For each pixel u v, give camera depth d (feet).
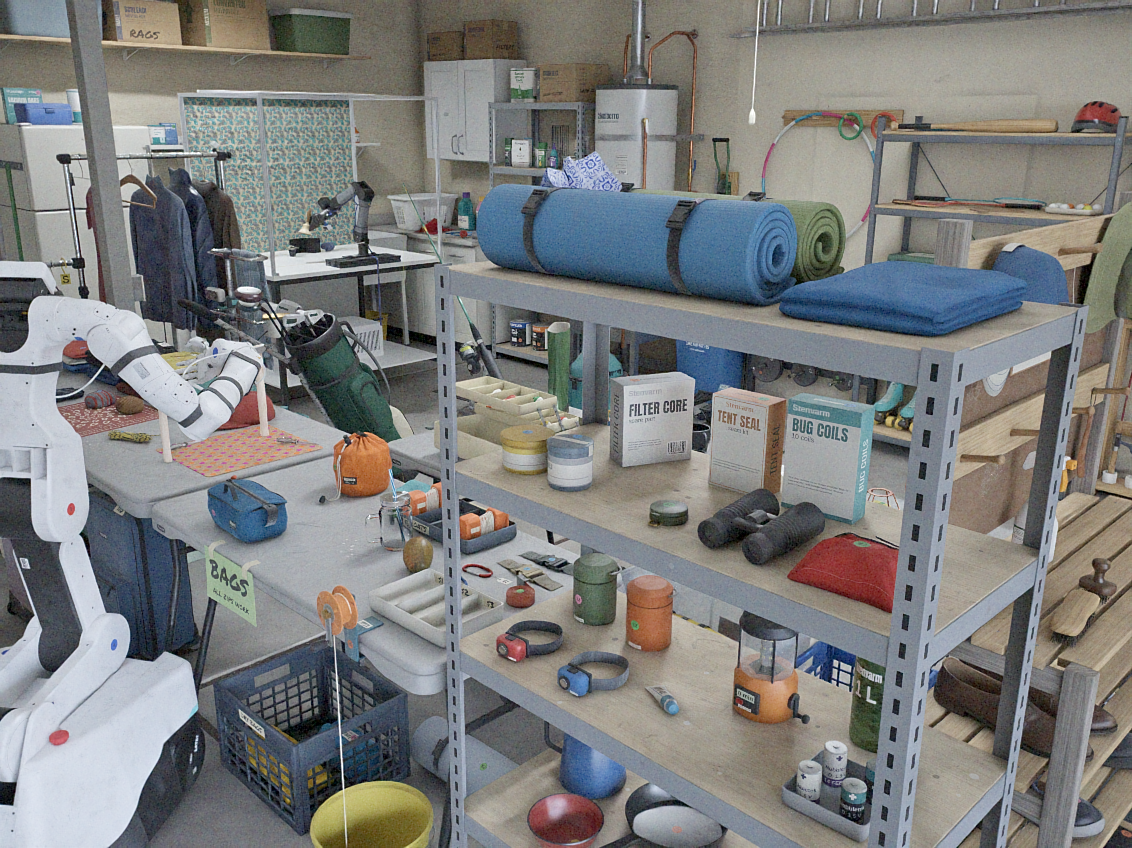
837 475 5.081
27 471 7.763
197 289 16.034
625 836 6.113
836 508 5.128
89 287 19.720
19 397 7.630
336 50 23.807
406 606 7.014
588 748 6.571
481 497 5.698
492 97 23.668
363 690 9.466
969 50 16.939
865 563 4.300
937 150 17.642
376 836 7.952
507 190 5.357
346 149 22.577
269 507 8.113
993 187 17.107
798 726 5.432
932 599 3.907
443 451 5.851
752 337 4.177
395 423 14.893
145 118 22.172
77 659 8.146
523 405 9.480
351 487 9.153
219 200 16.038
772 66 19.554
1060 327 4.298
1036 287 5.448
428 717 10.121
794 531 4.705
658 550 4.806
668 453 5.988
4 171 19.414
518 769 6.931
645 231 4.654
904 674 3.988
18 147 18.635
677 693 5.727
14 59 20.189
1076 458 7.769
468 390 9.984
